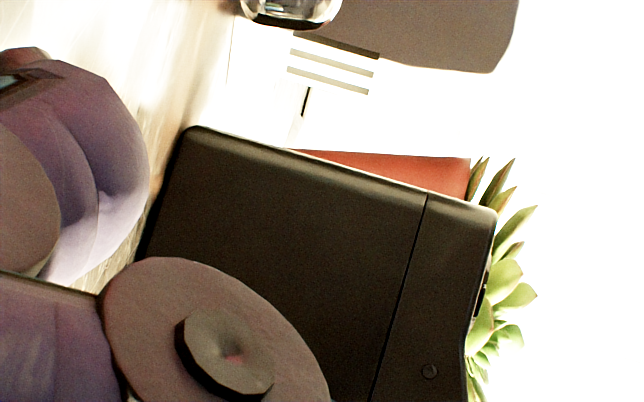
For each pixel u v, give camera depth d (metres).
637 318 0.747
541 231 0.734
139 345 0.055
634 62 0.274
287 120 0.617
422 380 0.252
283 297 0.254
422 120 0.718
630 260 0.734
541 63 0.282
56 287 0.056
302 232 0.256
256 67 0.310
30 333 0.052
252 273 0.254
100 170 0.076
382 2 0.279
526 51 0.280
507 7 0.269
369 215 0.257
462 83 0.295
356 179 0.259
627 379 0.762
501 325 0.355
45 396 0.051
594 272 0.739
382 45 0.291
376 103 0.311
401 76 0.299
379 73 0.300
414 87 0.301
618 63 0.275
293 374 0.059
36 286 0.055
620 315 0.747
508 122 0.303
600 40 0.271
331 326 0.253
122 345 0.054
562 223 0.731
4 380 0.050
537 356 0.763
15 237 0.066
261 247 0.255
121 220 0.078
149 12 0.192
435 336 0.254
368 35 0.289
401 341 0.253
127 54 0.142
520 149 0.717
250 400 0.056
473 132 0.310
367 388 0.252
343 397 0.251
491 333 0.323
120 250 0.232
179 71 0.234
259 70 0.311
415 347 0.253
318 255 0.256
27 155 0.071
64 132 0.074
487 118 0.304
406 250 0.257
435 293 0.255
